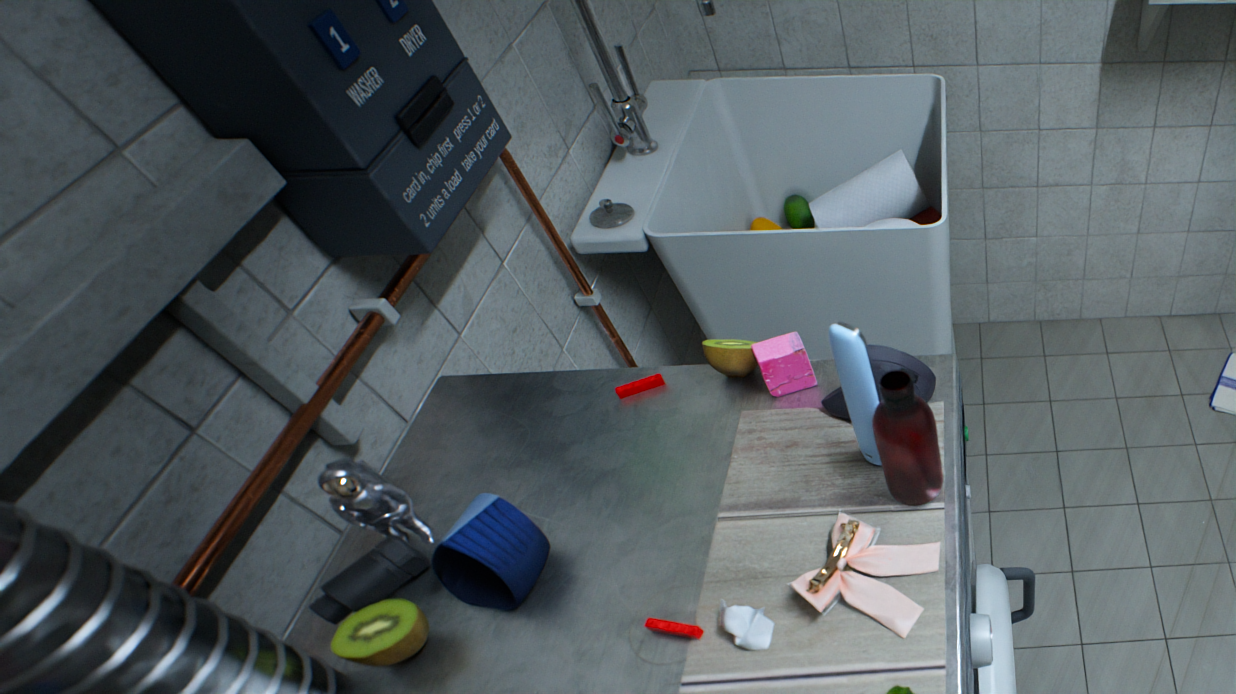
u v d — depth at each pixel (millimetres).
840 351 567
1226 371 2170
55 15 502
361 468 583
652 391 750
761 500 665
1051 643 1648
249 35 542
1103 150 1864
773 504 662
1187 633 1667
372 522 592
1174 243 2112
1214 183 1964
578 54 1174
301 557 659
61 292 477
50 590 376
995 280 2172
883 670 568
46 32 497
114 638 402
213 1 523
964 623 614
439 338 840
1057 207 1988
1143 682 1595
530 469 687
